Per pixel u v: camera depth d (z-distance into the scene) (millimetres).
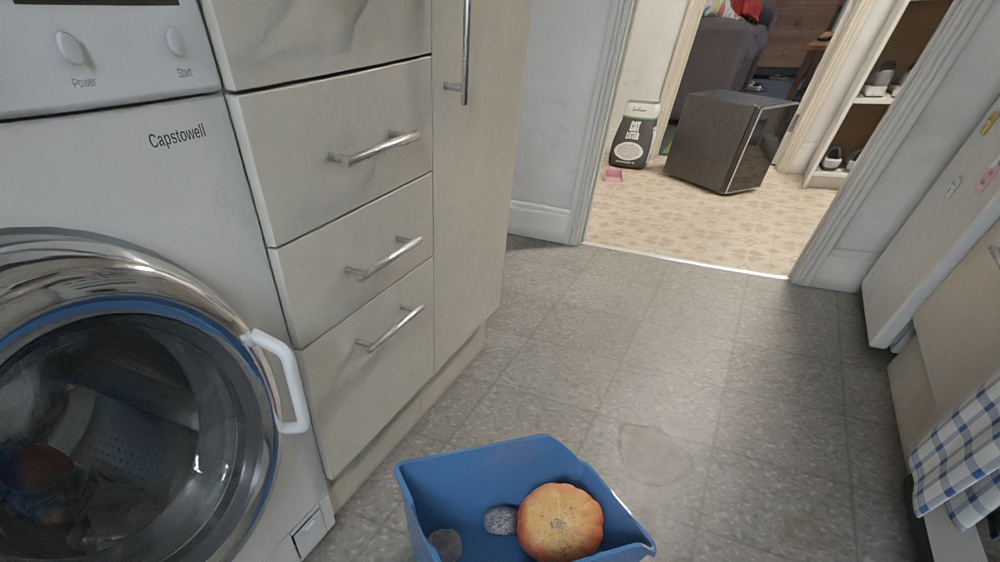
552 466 1040
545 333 1664
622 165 3103
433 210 922
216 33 473
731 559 1024
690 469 1212
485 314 1377
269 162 561
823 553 1040
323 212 664
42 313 388
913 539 1072
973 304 1189
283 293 660
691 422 1343
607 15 1709
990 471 770
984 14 1416
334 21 581
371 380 939
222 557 682
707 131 2701
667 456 1242
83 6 389
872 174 1682
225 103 515
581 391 1432
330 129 626
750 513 1115
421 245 926
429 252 963
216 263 558
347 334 814
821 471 1216
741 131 2550
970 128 1557
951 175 1535
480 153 1010
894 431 1328
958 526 847
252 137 533
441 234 981
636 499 1138
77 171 417
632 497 1142
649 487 1166
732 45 3541
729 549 1042
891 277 1611
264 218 589
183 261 522
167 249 502
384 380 986
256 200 577
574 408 1375
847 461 1243
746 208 2593
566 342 1625
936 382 1187
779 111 2496
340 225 703
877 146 1643
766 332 1697
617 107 3171
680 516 1104
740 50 3544
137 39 424
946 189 1505
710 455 1250
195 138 492
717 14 3624
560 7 1746
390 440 1207
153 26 431
